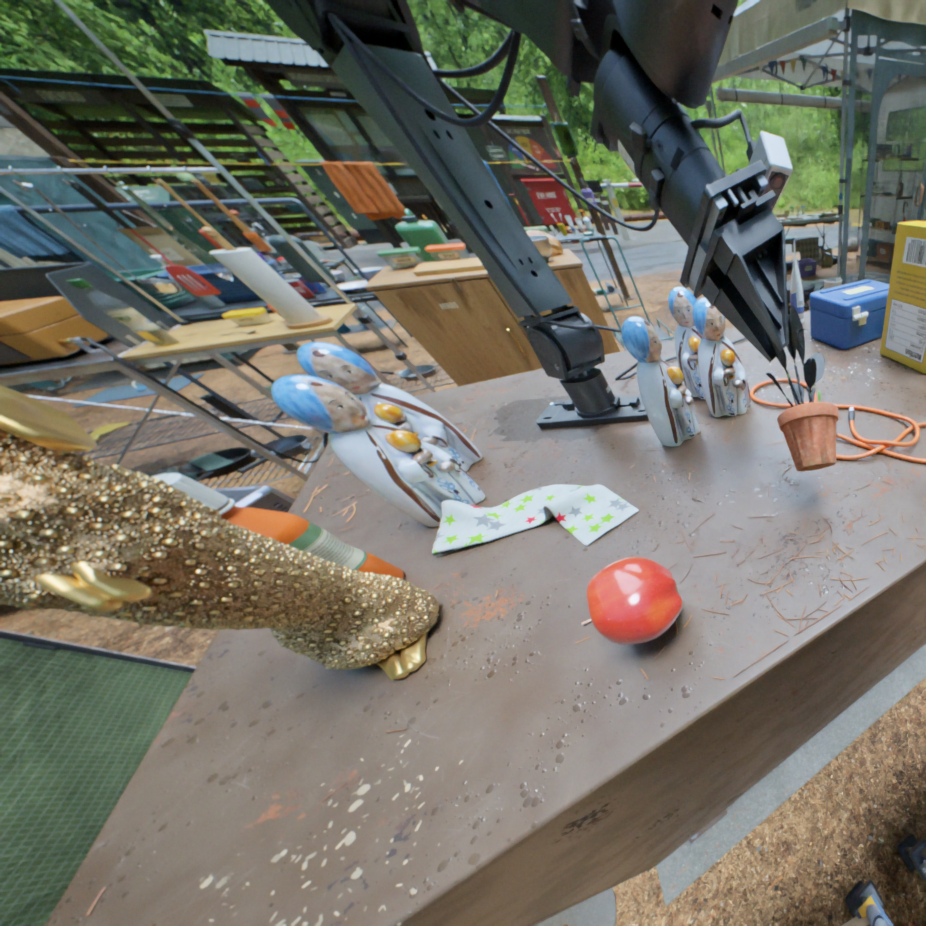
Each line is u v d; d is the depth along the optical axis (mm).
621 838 381
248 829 203
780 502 397
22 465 142
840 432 500
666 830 511
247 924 177
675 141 231
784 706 434
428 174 313
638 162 240
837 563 335
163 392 1233
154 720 298
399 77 281
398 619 264
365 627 251
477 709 247
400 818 206
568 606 304
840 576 325
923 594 496
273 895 184
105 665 291
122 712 286
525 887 294
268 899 183
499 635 286
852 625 371
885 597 377
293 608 212
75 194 2599
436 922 231
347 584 244
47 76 5290
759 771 694
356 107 5780
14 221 1299
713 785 499
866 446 466
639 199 12130
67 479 148
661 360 418
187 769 223
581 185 3763
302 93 5496
